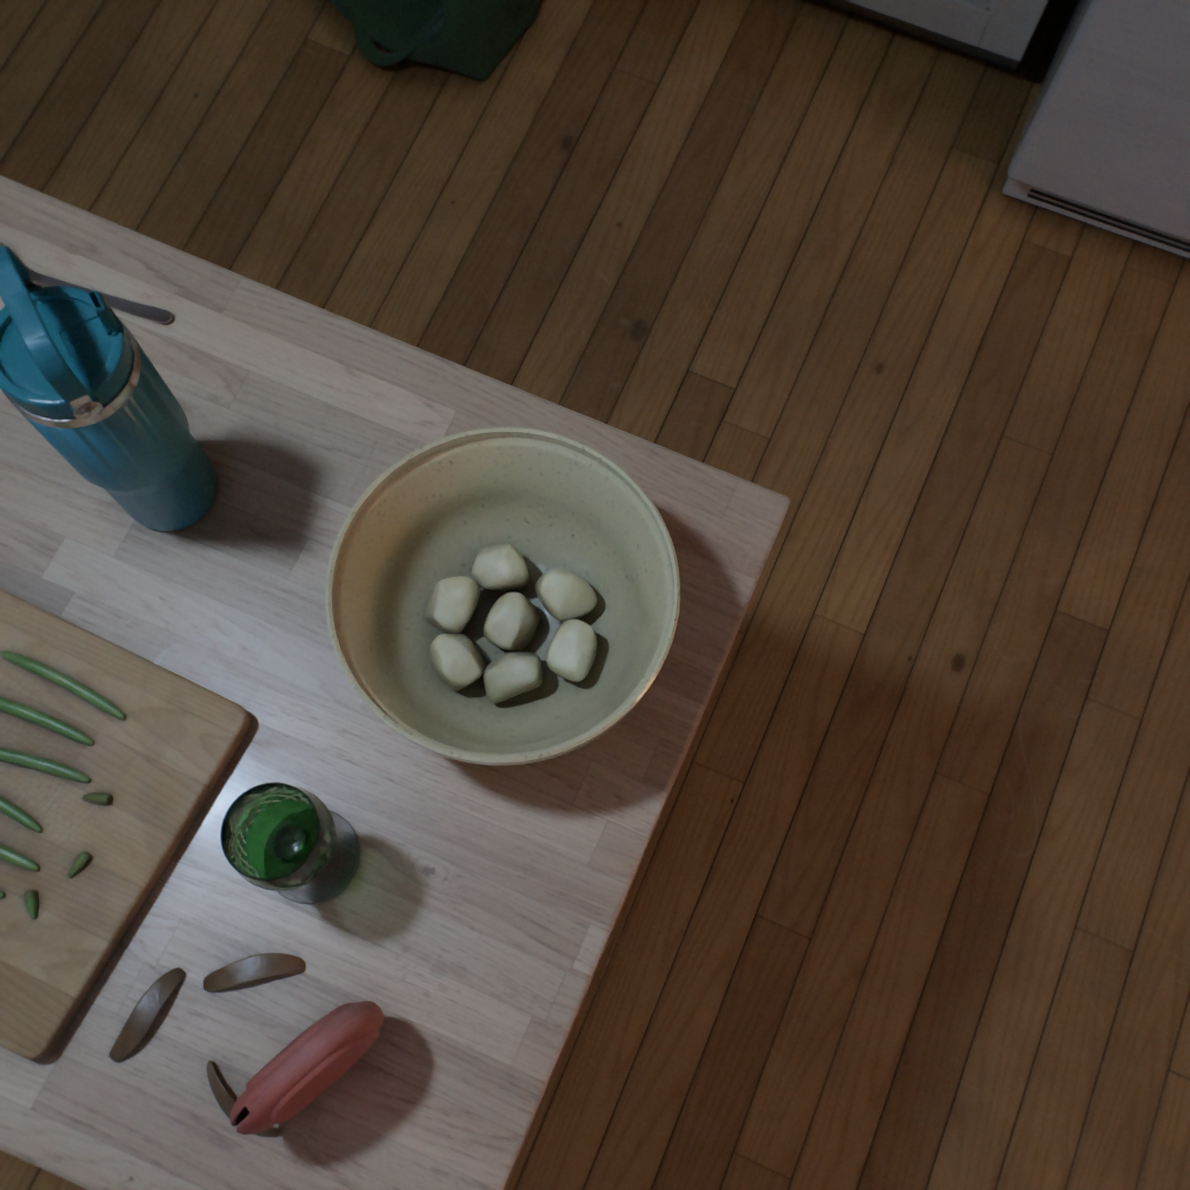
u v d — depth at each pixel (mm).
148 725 1026
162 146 2257
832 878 1920
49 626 1048
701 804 1949
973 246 2221
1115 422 2131
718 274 2202
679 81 2307
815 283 2199
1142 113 1904
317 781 1035
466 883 1013
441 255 2206
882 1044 1857
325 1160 958
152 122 2270
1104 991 1881
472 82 2302
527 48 2322
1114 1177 1814
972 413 2134
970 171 2261
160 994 980
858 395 2142
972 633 2029
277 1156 958
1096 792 1961
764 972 1882
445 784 1035
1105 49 1832
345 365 1137
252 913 1006
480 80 2303
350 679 938
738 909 1906
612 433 1122
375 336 1145
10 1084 971
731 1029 1860
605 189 2246
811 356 2161
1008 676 2010
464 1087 972
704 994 1873
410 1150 960
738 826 1940
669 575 976
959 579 2053
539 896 1011
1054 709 1996
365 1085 972
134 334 1143
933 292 2196
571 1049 1850
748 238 2222
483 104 2290
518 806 1030
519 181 2248
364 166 2252
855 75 2313
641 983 1876
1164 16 1752
